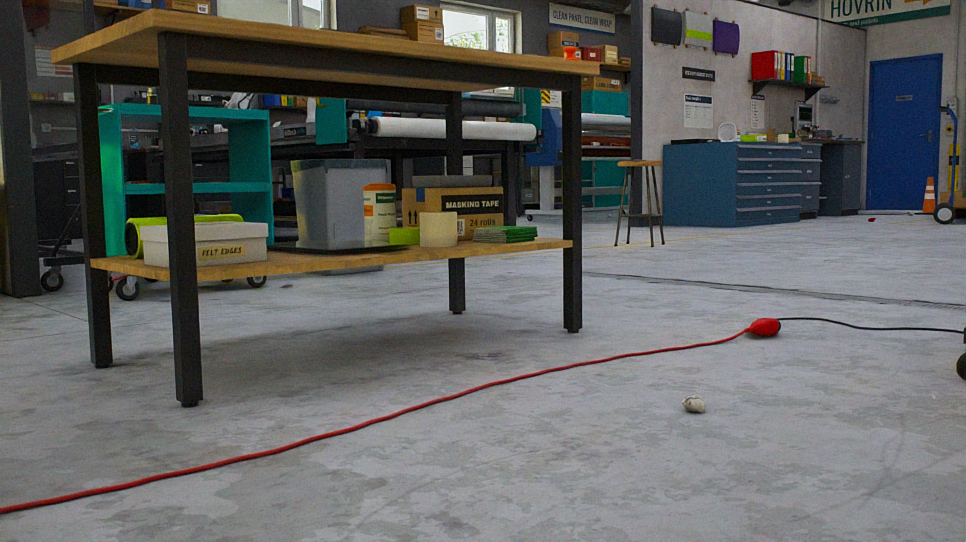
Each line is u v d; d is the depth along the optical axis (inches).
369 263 86.30
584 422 68.27
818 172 391.13
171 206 72.82
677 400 74.59
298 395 78.47
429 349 99.14
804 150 381.20
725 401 74.01
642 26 340.51
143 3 350.09
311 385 82.29
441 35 453.50
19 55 150.30
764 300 134.36
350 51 83.43
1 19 148.08
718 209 337.53
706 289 148.75
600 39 561.61
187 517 49.96
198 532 47.77
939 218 330.19
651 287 152.69
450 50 89.45
